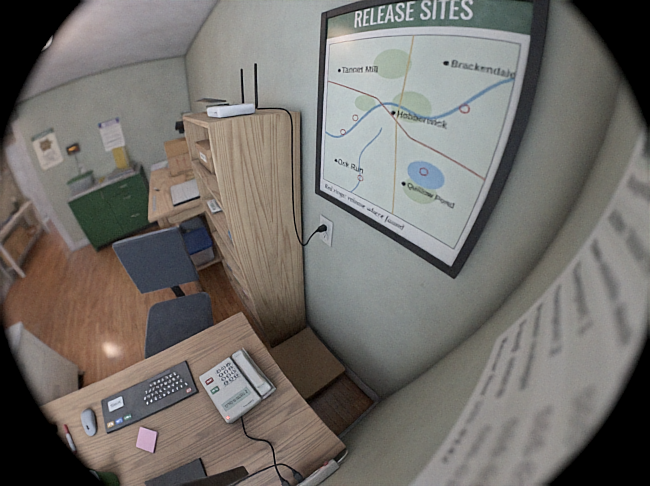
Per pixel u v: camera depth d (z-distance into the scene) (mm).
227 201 616
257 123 552
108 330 1197
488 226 344
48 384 422
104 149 1769
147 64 1625
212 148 503
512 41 169
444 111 316
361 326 870
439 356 559
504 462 61
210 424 455
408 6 251
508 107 228
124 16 545
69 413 269
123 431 331
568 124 170
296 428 490
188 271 1059
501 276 347
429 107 334
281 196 752
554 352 102
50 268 1513
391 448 255
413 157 408
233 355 634
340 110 504
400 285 599
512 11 140
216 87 1238
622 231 73
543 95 182
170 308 1051
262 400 555
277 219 794
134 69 1546
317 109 559
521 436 68
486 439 98
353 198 601
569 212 210
